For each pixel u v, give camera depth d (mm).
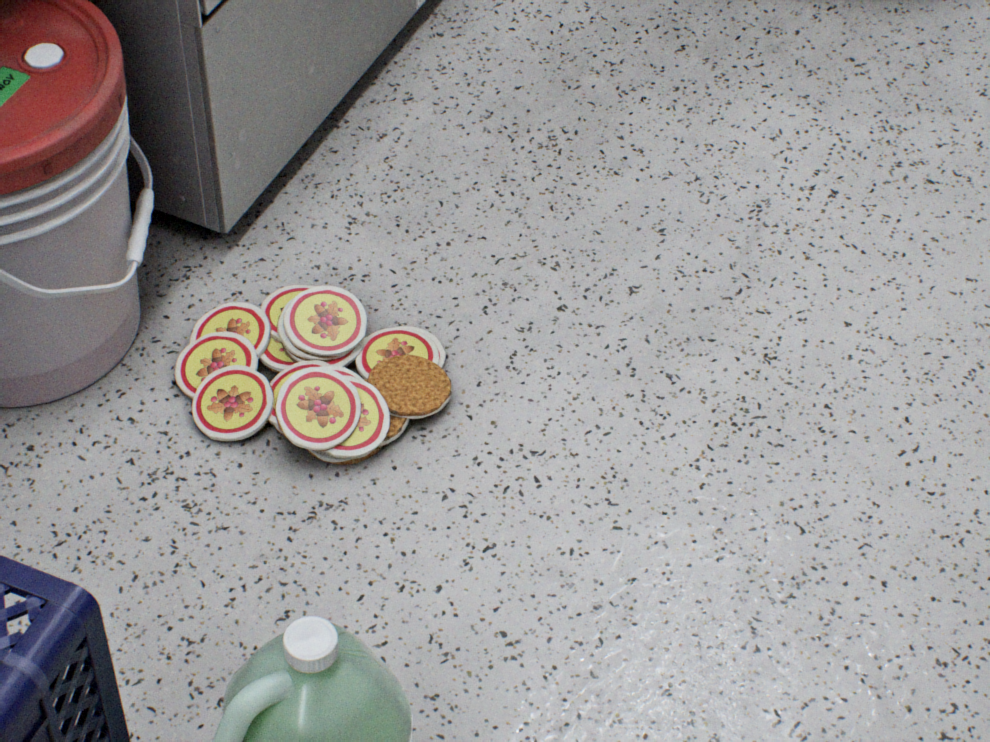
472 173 2493
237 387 2221
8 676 1486
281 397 2162
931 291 2361
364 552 2103
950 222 2439
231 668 2006
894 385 2263
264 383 2218
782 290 2361
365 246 2406
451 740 1952
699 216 2444
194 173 2316
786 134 2545
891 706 1981
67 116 2001
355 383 2187
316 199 2460
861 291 2361
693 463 2185
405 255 2396
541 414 2231
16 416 2225
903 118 2566
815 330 2318
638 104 2582
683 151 2522
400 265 2385
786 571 2090
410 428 2216
